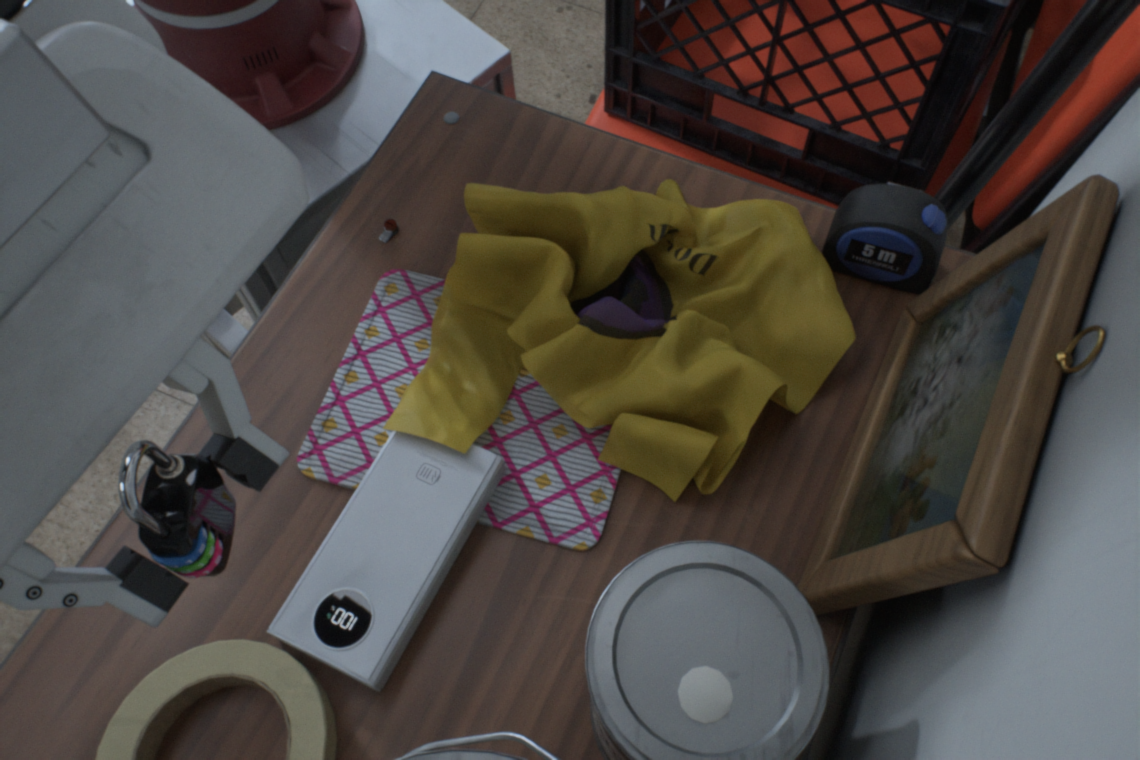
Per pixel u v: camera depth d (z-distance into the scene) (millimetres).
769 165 1030
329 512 626
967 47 816
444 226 722
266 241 300
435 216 726
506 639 588
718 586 474
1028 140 844
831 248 676
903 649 545
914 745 466
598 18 1771
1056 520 418
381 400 656
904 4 805
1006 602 431
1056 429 466
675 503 624
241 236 295
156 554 293
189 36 846
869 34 1117
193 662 563
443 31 945
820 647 462
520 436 642
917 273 667
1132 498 362
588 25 1764
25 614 1317
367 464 636
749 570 474
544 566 607
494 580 604
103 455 1414
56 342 268
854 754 552
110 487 1392
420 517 595
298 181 305
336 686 579
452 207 730
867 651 616
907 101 883
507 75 953
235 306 1383
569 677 578
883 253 656
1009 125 673
